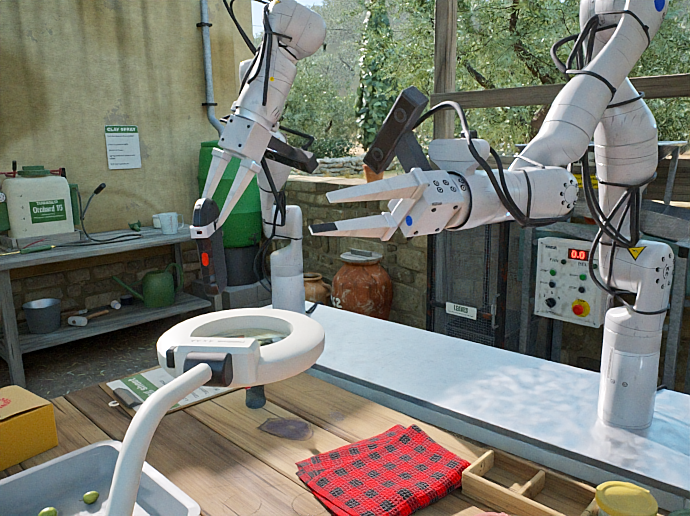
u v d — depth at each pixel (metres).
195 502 0.732
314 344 0.477
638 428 0.998
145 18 4.014
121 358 3.639
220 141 0.954
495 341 2.460
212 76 4.455
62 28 3.640
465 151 0.670
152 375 1.240
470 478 0.805
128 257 4.167
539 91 2.686
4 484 0.779
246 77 1.127
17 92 3.508
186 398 1.128
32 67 3.548
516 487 0.821
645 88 2.365
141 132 4.108
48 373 3.420
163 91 4.184
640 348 0.967
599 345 2.841
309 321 0.528
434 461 0.865
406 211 0.655
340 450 0.906
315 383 1.198
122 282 3.851
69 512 0.788
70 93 3.729
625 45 0.781
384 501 0.773
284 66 0.935
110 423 1.042
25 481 0.798
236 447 0.955
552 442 0.961
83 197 3.879
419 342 1.435
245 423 1.035
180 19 4.200
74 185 3.595
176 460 0.919
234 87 4.609
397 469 0.848
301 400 1.121
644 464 0.893
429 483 0.809
